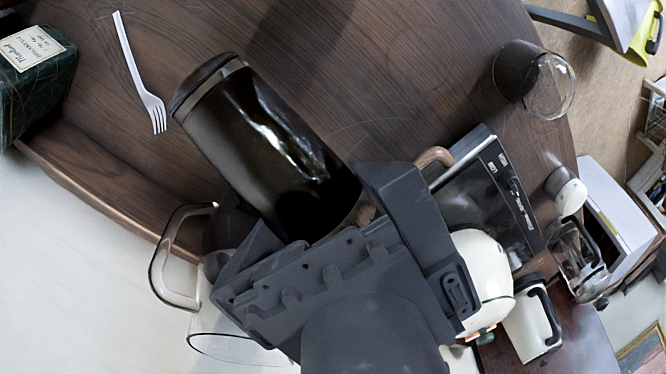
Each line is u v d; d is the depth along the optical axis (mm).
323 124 276
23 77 110
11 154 165
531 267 534
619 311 1400
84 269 202
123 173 271
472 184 281
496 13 196
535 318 480
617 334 1295
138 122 250
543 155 315
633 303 1293
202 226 325
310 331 97
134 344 201
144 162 285
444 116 275
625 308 1353
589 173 1255
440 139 294
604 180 1172
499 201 303
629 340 1138
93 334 171
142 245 281
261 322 105
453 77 246
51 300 151
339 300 102
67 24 154
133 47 196
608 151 1384
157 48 203
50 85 158
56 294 159
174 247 277
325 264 103
